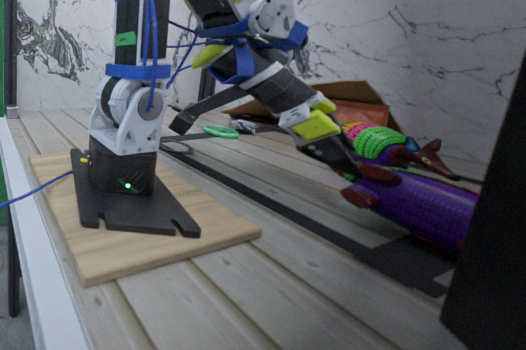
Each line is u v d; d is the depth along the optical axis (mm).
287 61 317
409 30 492
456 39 443
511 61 398
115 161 268
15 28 655
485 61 418
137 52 261
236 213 256
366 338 152
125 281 188
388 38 517
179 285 185
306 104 277
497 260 138
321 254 217
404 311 169
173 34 855
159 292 180
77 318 163
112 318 161
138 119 258
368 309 170
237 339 150
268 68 305
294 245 227
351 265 206
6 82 674
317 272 199
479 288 145
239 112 670
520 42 391
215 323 159
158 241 216
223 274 195
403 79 500
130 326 157
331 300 176
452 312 156
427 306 173
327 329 157
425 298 179
